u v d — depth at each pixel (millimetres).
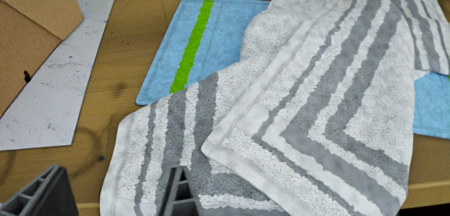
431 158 273
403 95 288
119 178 294
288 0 404
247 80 311
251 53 345
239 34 390
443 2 413
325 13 349
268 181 266
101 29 434
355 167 267
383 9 330
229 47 378
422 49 331
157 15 439
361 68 313
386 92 295
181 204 101
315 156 275
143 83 362
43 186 112
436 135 283
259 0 434
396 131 272
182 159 293
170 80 359
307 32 328
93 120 345
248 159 272
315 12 387
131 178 294
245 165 270
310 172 270
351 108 297
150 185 288
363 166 267
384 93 296
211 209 279
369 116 291
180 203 101
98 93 367
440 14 387
